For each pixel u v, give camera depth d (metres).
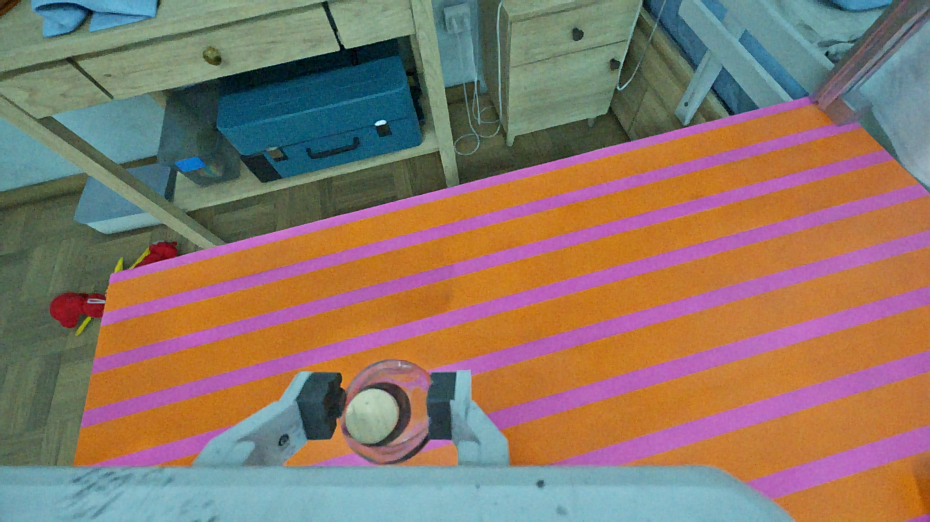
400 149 1.237
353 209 1.424
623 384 0.360
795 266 0.401
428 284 0.420
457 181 1.334
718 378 0.357
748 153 0.470
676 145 0.483
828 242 0.410
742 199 0.441
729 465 0.325
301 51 0.819
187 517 0.078
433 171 1.480
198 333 0.413
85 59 0.731
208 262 0.453
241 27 0.750
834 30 0.884
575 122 1.543
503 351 0.382
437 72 0.939
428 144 1.253
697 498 0.080
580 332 0.385
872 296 0.381
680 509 0.078
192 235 1.235
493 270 0.422
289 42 0.797
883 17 0.405
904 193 0.430
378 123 1.112
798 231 0.418
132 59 0.751
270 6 0.700
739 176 0.456
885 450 0.323
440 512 0.078
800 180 0.447
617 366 0.368
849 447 0.325
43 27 0.686
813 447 0.327
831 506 0.308
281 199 1.469
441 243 0.442
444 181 1.454
